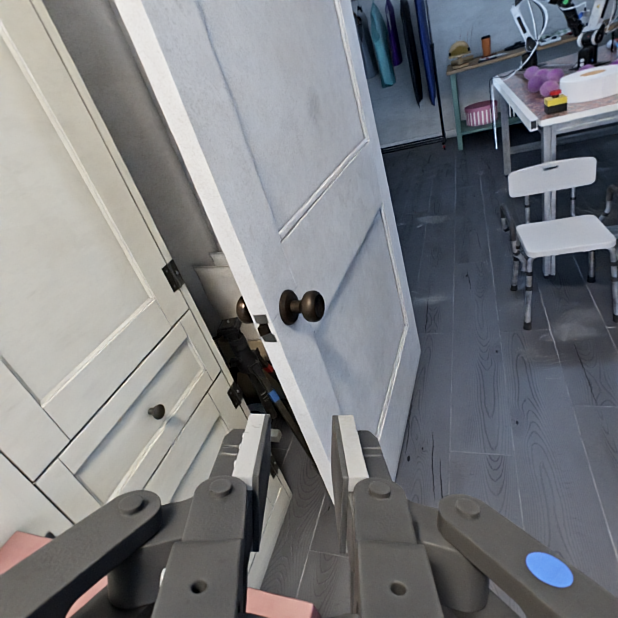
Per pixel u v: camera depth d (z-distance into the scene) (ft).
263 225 2.158
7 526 1.876
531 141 12.328
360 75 3.881
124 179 2.672
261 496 0.359
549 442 4.123
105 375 2.418
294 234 2.474
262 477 0.366
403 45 14.190
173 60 1.609
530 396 4.653
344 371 3.194
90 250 2.420
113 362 2.478
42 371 2.099
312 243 2.698
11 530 1.889
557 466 3.898
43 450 2.048
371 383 3.788
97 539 0.258
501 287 6.554
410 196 11.215
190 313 3.168
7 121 2.040
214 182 1.809
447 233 8.703
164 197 4.972
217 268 5.005
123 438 2.524
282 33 2.555
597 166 9.448
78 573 0.234
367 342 3.744
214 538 0.261
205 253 5.631
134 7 1.494
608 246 4.836
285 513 4.271
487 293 6.526
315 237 2.746
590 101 5.317
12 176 2.040
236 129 1.979
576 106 5.304
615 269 4.961
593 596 0.226
